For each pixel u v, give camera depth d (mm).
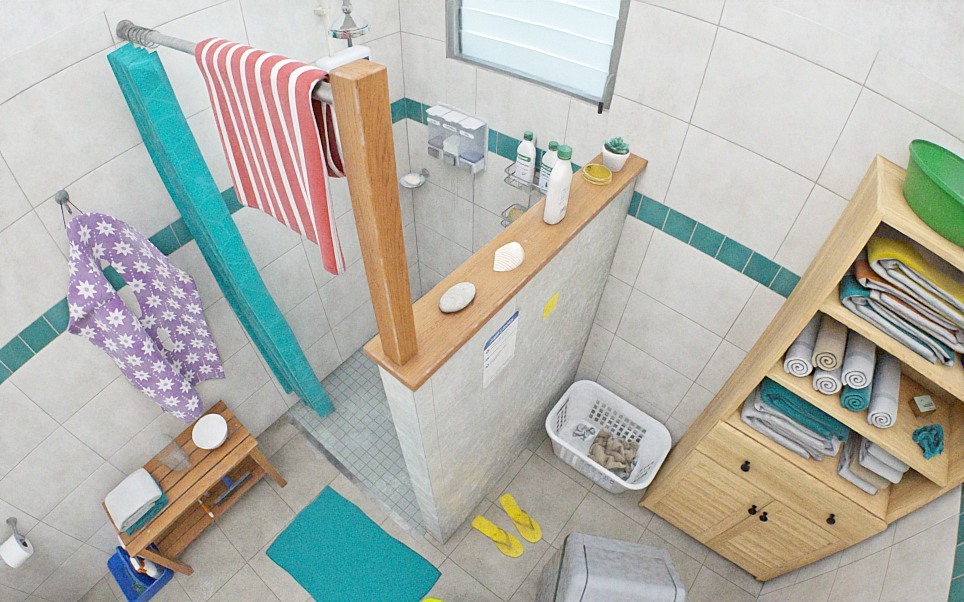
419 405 971
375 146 540
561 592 1237
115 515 1402
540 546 1977
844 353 1130
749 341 1560
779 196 1193
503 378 1362
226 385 1916
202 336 1601
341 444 2263
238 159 810
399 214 646
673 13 1073
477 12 1490
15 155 834
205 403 1852
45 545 1331
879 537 1187
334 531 1972
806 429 1244
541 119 1583
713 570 1881
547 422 2103
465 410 1230
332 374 2532
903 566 973
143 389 1454
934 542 897
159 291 1394
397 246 681
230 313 1757
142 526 1477
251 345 1941
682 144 1306
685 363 1839
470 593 1831
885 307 883
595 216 1236
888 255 816
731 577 1853
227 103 711
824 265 1035
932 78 734
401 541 1970
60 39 792
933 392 1124
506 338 1200
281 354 1720
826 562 1423
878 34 769
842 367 1099
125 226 1126
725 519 1675
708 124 1212
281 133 646
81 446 1371
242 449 1744
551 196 1105
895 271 826
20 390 1089
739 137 1173
